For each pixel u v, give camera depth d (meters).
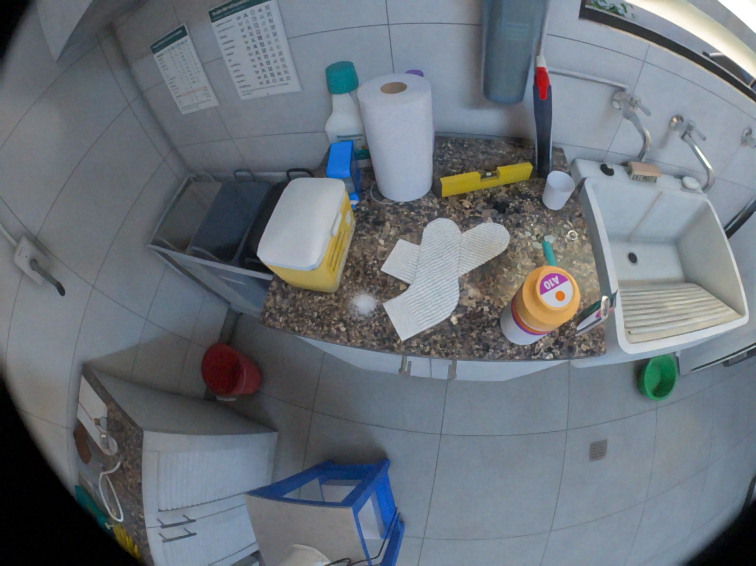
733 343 0.559
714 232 0.544
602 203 0.702
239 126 0.762
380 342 0.420
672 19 0.378
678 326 0.415
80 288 0.402
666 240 0.775
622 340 0.406
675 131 0.538
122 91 0.521
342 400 1.080
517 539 0.556
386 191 0.579
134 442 0.245
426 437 0.965
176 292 0.902
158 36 0.453
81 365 0.319
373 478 0.612
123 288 0.609
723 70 0.349
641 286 0.646
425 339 0.419
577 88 0.543
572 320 0.377
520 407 1.010
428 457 0.903
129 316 0.618
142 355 0.640
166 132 0.787
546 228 0.529
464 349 0.405
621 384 0.974
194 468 0.412
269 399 1.060
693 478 0.411
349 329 0.434
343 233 0.478
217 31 0.482
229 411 0.950
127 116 0.579
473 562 0.493
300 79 0.623
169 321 0.836
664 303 0.529
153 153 0.749
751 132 0.388
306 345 1.245
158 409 0.485
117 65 0.456
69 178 0.362
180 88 0.619
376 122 0.437
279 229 0.415
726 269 0.466
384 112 0.415
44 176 0.250
